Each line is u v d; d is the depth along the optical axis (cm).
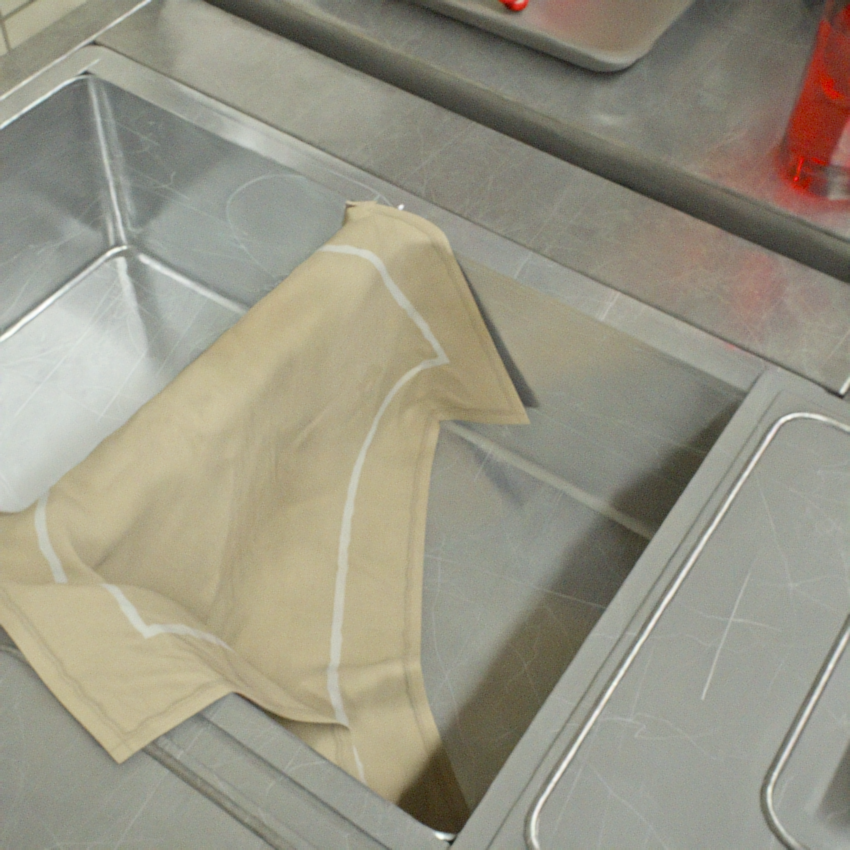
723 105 80.9
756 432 64.9
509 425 82.2
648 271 74.4
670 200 79.1
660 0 87.9
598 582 77.8
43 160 86.6
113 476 63.8
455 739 71.4
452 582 77.8
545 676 73.8
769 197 75.4
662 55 84.2
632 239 76.1
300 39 89.9
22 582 58.5
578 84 82.3
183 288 93.7
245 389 68.2
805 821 52.2
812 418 65.3
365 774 70.0
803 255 75.8
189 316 91.9
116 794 53.4
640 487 78.2
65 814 52.9
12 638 58.0
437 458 83.8
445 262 76.0
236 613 73.8
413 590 77.3
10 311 90.3
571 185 79.2
